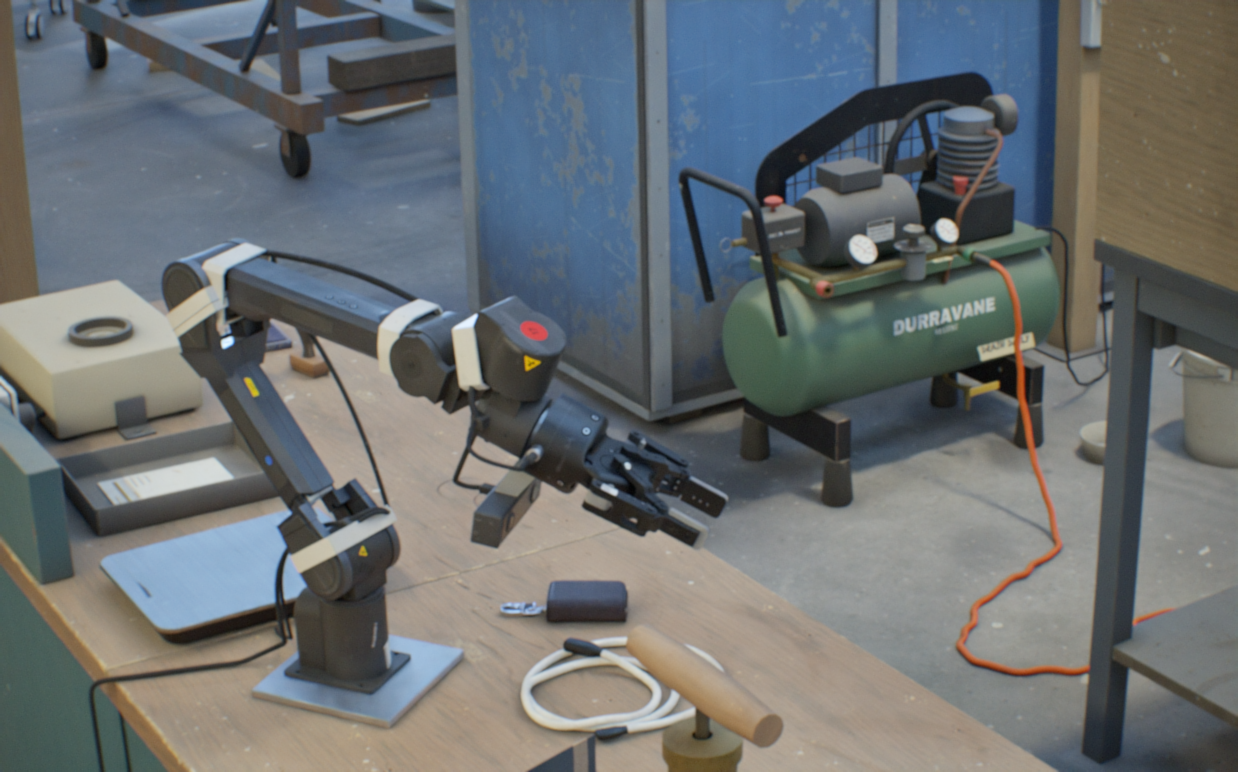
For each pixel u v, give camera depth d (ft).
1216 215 10.337
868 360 15.235
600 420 6.262
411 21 26.338
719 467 16.044
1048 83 17.733
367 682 6.939
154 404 9.087
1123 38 10.626
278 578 7.046
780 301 14.698
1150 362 11.277
